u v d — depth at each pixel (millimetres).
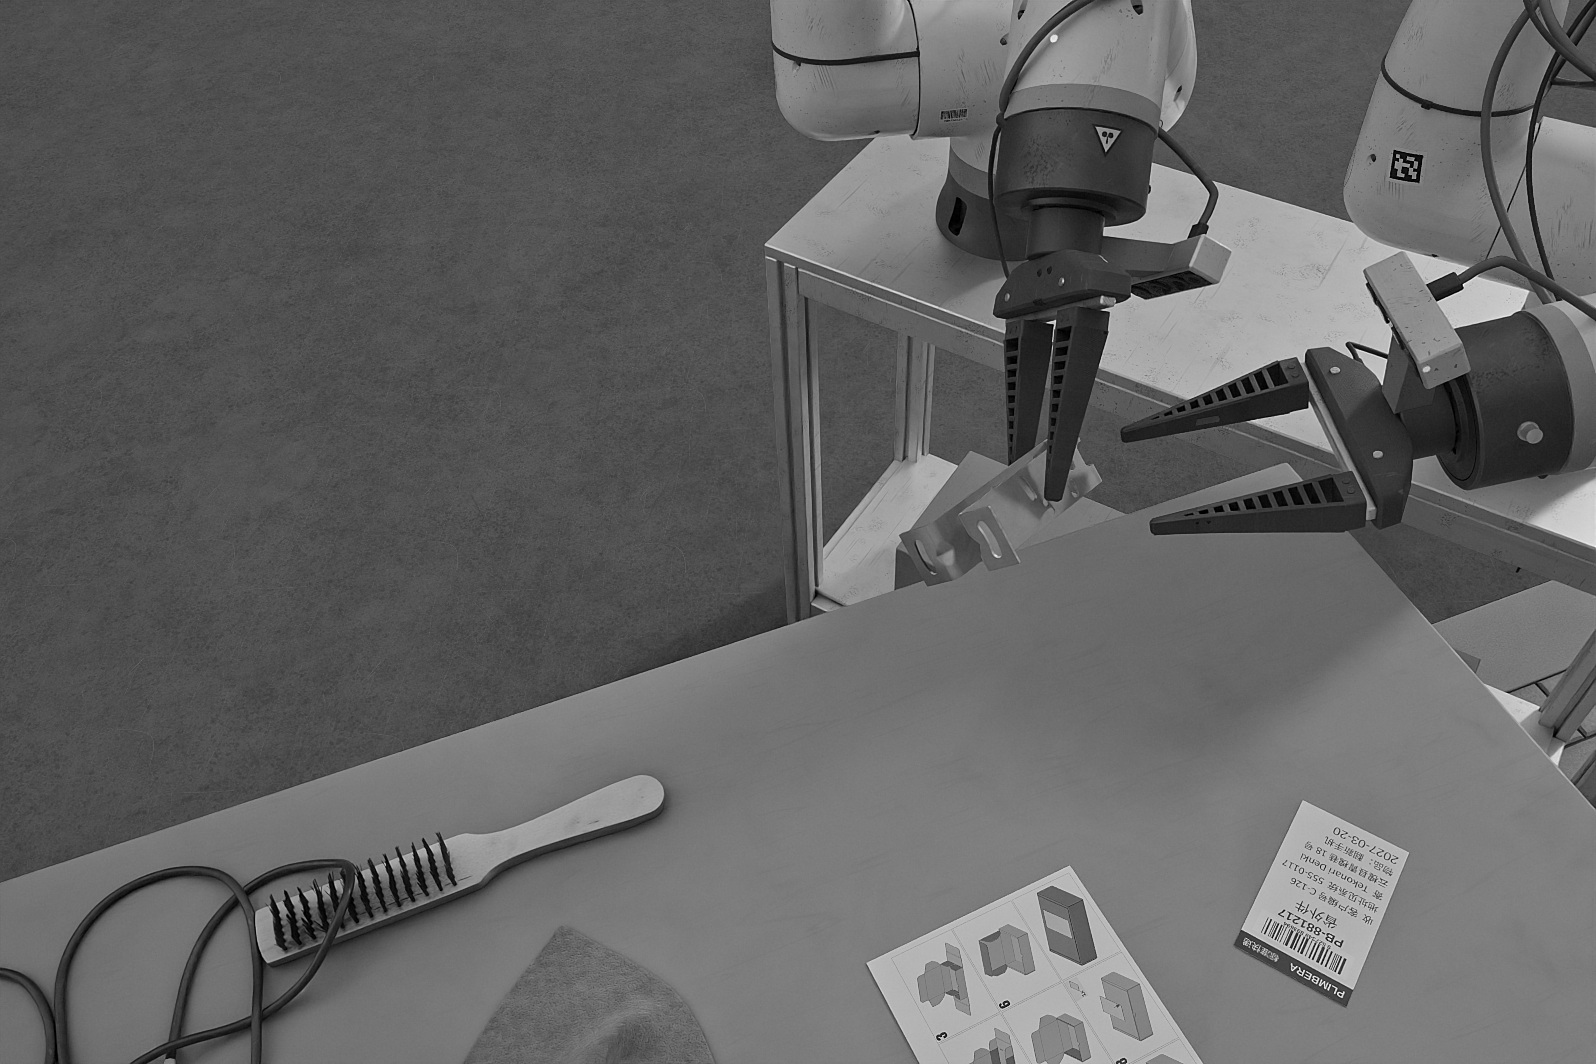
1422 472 1169
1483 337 791
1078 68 828
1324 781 965
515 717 1024
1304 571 1094
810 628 1072
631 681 1043
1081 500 1812
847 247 1408
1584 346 767
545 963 891
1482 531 1159
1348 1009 856
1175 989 868
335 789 987
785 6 1207
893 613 1079
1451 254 1123
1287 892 909
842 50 1211
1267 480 1162
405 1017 872
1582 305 767
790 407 1591
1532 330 784
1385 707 1005
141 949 909
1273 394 861
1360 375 839
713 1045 854
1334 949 882
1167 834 941
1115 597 1082
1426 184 1086
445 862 906
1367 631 1052
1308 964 876
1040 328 904
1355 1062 834
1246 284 1347
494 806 973
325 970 895
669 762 993
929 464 2006
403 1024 869
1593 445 778
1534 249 1071
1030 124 844
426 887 918
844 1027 859
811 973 883
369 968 895
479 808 973
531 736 1012
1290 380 860
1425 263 1360
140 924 921
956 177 1366
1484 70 1014
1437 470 1170
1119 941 890
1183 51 923
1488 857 922
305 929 902
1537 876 912
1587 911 894
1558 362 770
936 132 1283
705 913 913
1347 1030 847
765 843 947
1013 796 965
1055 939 892
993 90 1243
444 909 921
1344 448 820
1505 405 773
